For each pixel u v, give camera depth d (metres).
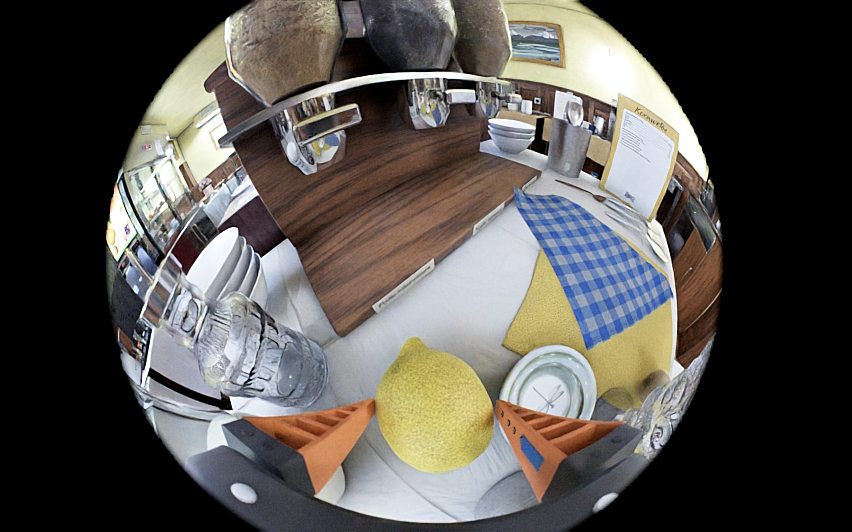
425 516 0.053
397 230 0.252
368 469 0.092
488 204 0.265
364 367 0.158
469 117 0.342
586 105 0.974
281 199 0.211
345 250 0.242
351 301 0.190
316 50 0.068
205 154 1.686
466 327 0.171
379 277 0.205
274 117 0.101
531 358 0.122
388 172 0.308
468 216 0.252
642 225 0.209
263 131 0.142
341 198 0.278
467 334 0.167
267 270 0.269
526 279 0.193
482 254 0.226
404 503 0.066
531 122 1.196
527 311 0.168
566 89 1.017
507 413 0.071
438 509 0.058
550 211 0.260
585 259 0.190
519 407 0.073
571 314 0.154
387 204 0.300
